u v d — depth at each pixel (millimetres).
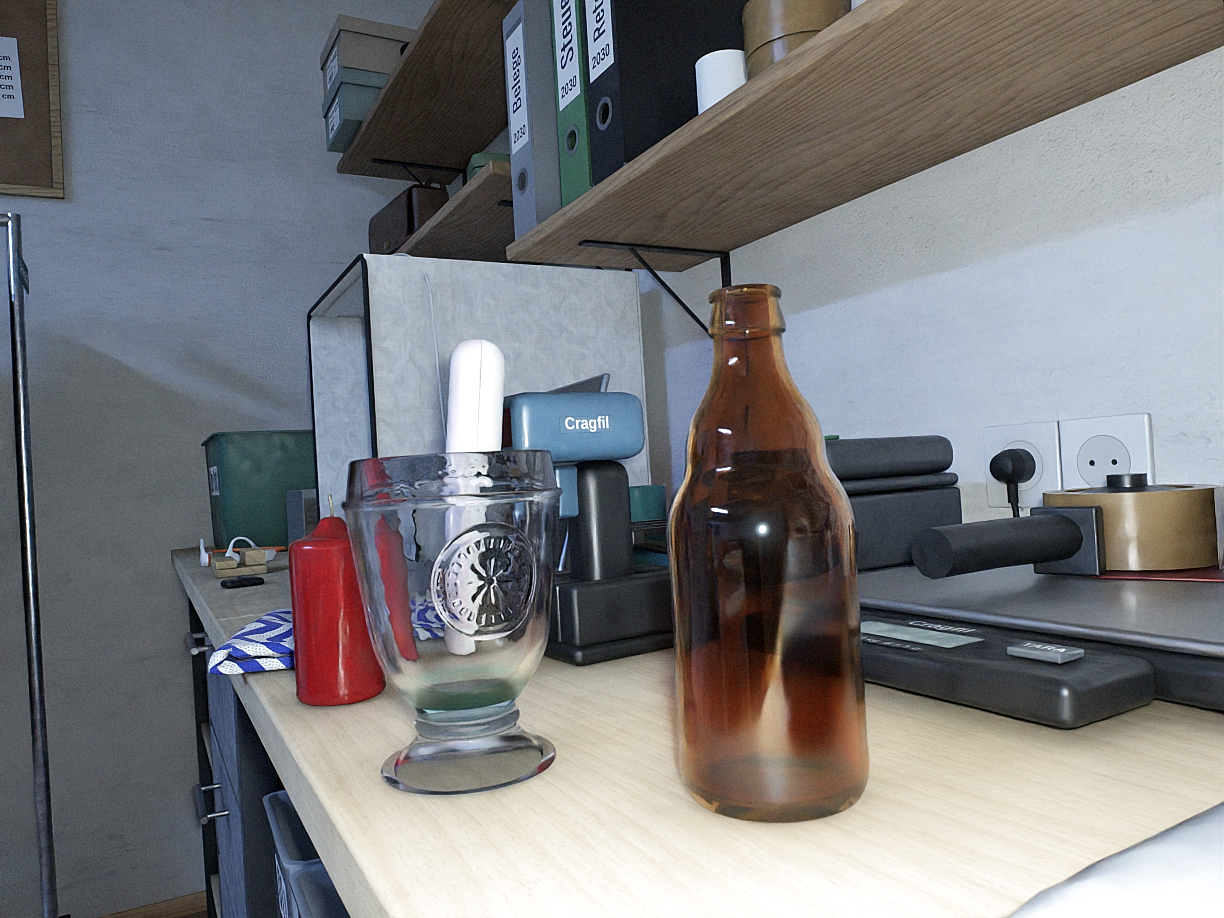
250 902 987
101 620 1934
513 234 1597
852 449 742
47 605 1886
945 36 641
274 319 2142
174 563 1798
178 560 1635
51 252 1916
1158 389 741
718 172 914
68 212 1935
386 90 1743
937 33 636
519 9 1164
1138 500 527
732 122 782
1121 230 762
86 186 1955
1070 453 805
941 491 793
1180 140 715
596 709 432
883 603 507
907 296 978
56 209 1924
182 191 2052
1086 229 790
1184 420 723
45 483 1893
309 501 1690
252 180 2130
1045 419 836
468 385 510
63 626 1898
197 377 2052
